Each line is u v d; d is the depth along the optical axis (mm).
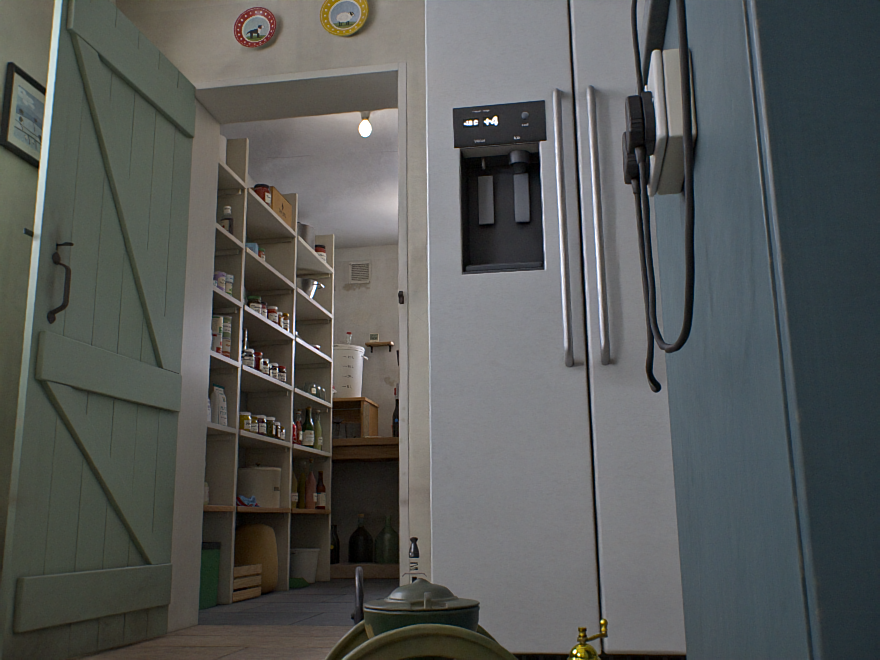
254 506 4420
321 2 3333
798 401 472
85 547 2468
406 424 2925
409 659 783
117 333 2691
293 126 4613
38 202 2375
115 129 2709
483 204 2318
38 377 2291
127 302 2757
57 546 2346
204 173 3453
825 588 450
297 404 5560
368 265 6591
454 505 2054
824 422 467
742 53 549
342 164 5114
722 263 663
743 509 626
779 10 521
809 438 467
